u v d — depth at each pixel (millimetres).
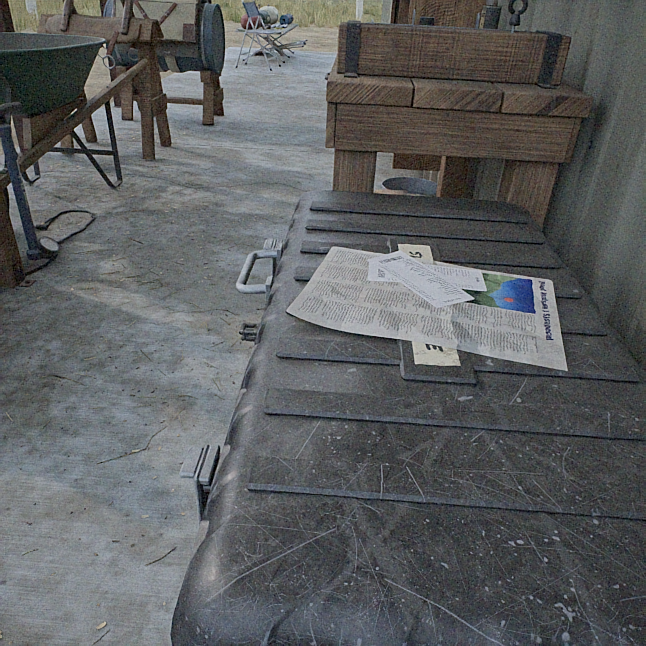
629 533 395
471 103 1050
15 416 1461
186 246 2426
